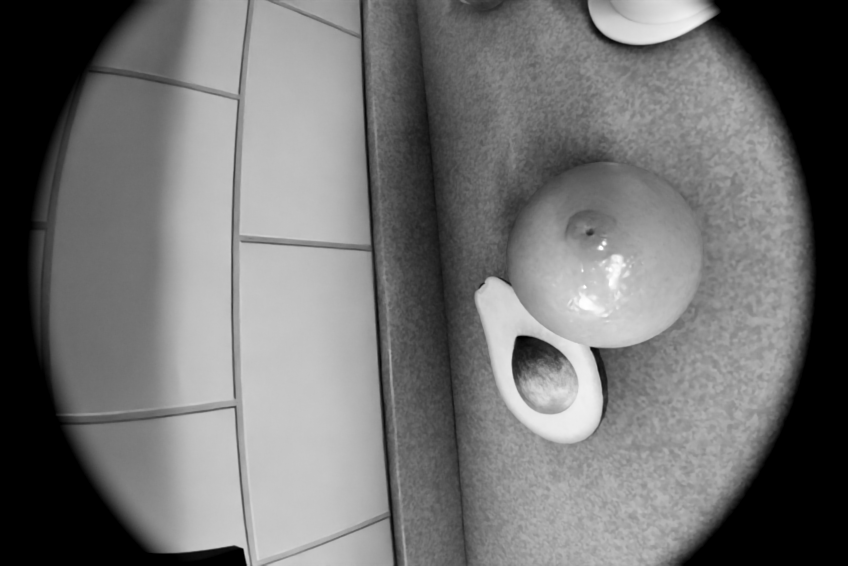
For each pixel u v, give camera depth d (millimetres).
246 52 231
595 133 197
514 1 243
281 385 212
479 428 260
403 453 245
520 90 239
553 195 134
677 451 156
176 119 197
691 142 156
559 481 206
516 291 154
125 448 155
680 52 157
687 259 115
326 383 231
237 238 211
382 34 303
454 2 296
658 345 167
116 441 153
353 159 274
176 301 184
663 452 161
